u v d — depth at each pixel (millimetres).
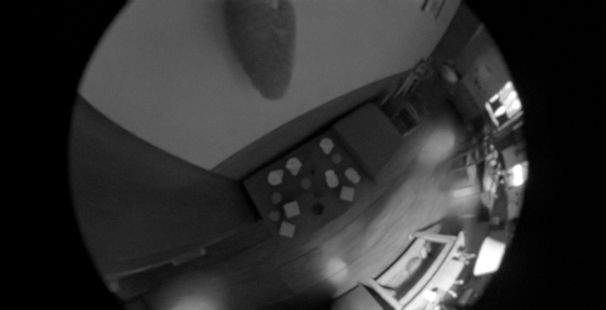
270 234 1166
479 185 1134
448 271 293
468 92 1102
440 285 256
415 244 912
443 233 1009
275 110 463
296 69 342
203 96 246
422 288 378
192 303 737
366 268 1013
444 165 1337
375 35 317
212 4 89
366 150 753
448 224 1039
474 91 927
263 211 699
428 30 316
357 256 1070
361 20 240
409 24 271
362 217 1200
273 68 199
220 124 358
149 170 184
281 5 101
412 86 1154
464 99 1313
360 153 747
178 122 247
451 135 1517
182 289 808
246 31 124
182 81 180
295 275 1025
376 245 1093
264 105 408
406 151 800
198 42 138
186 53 140
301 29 225
